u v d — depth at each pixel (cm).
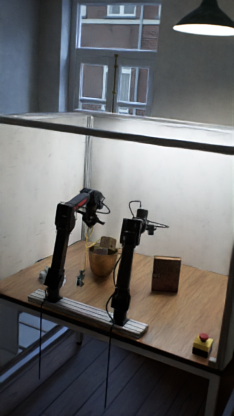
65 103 398.1
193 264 275.3
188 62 330.8
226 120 326.7
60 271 212.7
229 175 254.0
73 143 276.5
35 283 236.3
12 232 238.6
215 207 260.9
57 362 301.2
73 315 205.3
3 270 238.3
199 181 262.6
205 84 328.4
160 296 233.0
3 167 223.3
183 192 268.1
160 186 274.5
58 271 210.2
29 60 378.4
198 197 265.0
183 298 232.8
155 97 347.9
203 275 263.8
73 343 324.4
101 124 284.5
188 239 273.4
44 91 393.6
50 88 390.1
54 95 389.7
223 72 320.8
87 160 290.1
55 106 391.5
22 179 238.1
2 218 229.8
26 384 277.2
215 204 260.4
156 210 279.0
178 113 342.1
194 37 325.1
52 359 303.9
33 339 322.5
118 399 270.5
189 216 269.8
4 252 236.2
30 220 252.0
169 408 266.4
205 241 267.3
